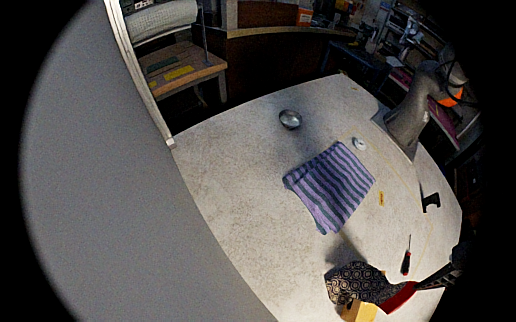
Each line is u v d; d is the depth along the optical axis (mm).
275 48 861
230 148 514
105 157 72
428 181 479
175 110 993
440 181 482
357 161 491
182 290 74
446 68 171
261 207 422
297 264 348
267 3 545
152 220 101
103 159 69
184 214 218
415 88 396
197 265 131
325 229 387
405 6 712
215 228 388
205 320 66
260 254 360
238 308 136
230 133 545
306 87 724
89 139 58
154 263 68
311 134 560
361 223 399
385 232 379
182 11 374
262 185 454
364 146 524
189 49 817
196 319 60
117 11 130
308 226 398
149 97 344
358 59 783
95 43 79
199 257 154
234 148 514
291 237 383
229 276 221
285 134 553
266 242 376
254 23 626
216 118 581
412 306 218
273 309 288
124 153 107
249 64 867
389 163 516
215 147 514
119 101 138
